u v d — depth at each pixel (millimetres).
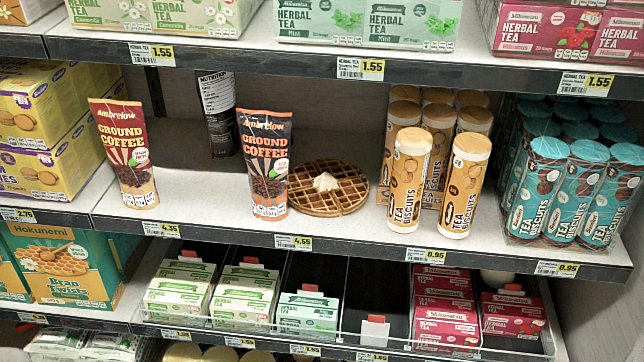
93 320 1209
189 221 975
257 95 1204
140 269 1330
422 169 863
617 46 727
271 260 1357
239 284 1194
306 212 988
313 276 1315
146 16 789
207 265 1240
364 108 1189
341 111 1202
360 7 739
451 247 931
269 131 866
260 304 1150
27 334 1570
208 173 1093
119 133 898
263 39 803
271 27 842
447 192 897
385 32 757
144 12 785
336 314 1133
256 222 975
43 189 992
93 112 893
